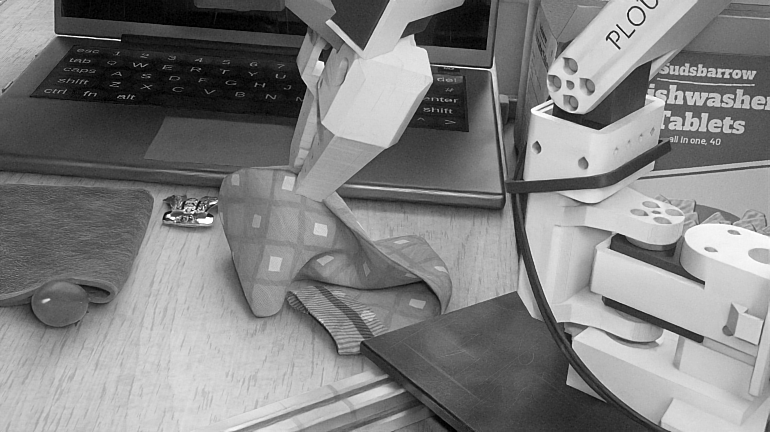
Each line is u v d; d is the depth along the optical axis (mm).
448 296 588
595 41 444
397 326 579
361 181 708
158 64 858
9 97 785
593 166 460
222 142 744
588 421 483
